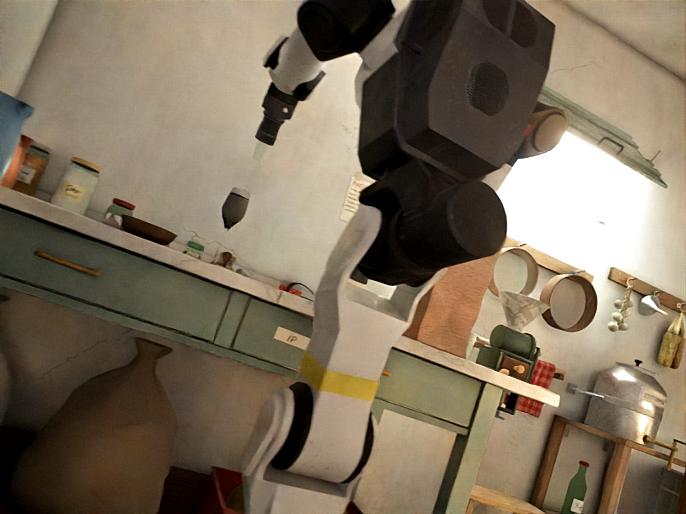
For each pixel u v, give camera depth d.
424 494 2.228
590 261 2.517
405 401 1.403
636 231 2.607
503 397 1.695
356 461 0.895
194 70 1.944
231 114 1.985
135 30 1.881
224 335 1.256
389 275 0.910
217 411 1.960
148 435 1.318
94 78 1.838
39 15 1.707
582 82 2.509
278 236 2.038
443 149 0.883
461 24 0.845
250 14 2.011
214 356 1.958
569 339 2.474
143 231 1.304
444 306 1.470
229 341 1.259
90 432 1.262
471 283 1.496
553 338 2.445
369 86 0.998
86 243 1.162
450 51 0.841
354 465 0.896
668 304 2.637
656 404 2.237
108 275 1.175
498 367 1.629
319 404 0.874
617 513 2.551
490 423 1.476
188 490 1.692
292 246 2.055
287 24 2.057
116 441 1.281
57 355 1.794
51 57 1.797
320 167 2.094
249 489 0.878
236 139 1.990
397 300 1.009
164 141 1.908
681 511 2.167
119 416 1.290
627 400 2.243
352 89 2.140
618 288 2.569
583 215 2.506
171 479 1.733
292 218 2.056
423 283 0.929
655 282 2.643
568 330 2.386
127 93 1.871
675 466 2.669
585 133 2.169
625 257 2.584
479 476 2.313
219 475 1.575
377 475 2.161
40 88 1.786
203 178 1.950
